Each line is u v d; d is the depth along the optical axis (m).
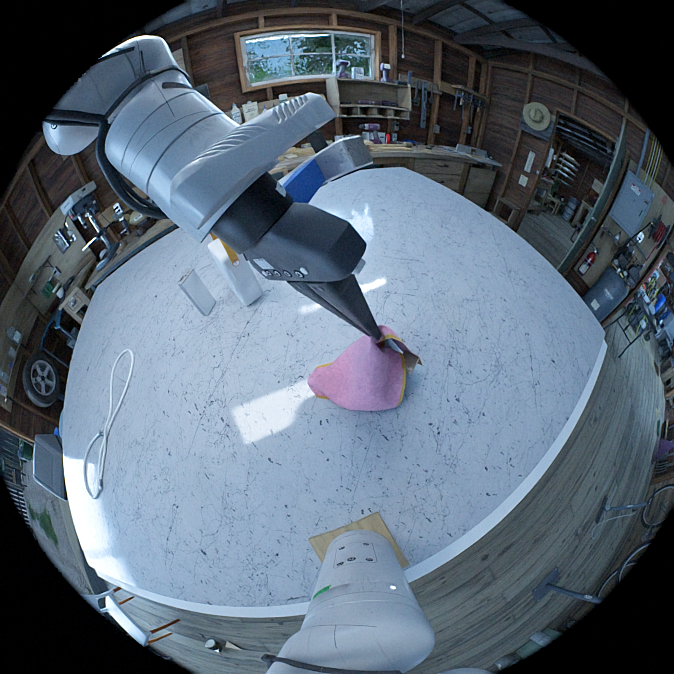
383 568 0.109
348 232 0.109
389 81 0.921
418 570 0.169
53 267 0.627
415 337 0.374
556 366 0.319
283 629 0.345
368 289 0.438
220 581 0.142
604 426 0.804
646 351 1.008
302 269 0.122
